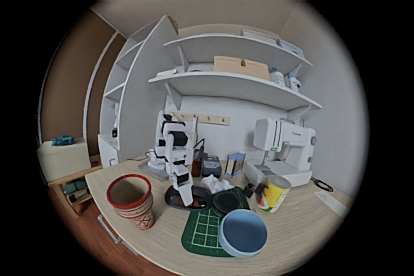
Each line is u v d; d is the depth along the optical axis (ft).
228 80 1.024
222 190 0.659
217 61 0.986
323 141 0.544
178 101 1.770
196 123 1.864
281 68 1.094
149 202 0.262
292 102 0.941
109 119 1.391
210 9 0.920
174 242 0.191
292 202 0.353
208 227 0.329
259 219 0.241
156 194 0.579
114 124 1.431
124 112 0.908
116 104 1.310
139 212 0.189
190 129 1.897
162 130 0.593
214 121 1.733
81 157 0.679
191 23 1.581
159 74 1.177
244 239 0.191
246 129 1.655
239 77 0.885
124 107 0.889
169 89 1.335
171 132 0.549
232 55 1.334
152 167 0.980
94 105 1.428
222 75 0.929
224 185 0.695
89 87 1.005
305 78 0.848
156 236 0.197
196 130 1.871
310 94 0.825
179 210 0.466
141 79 1.060
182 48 1.261
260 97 1.285
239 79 0.931
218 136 1.782
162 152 0.980
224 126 1.748
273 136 0.716
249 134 1.645
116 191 0.222
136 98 1.086
